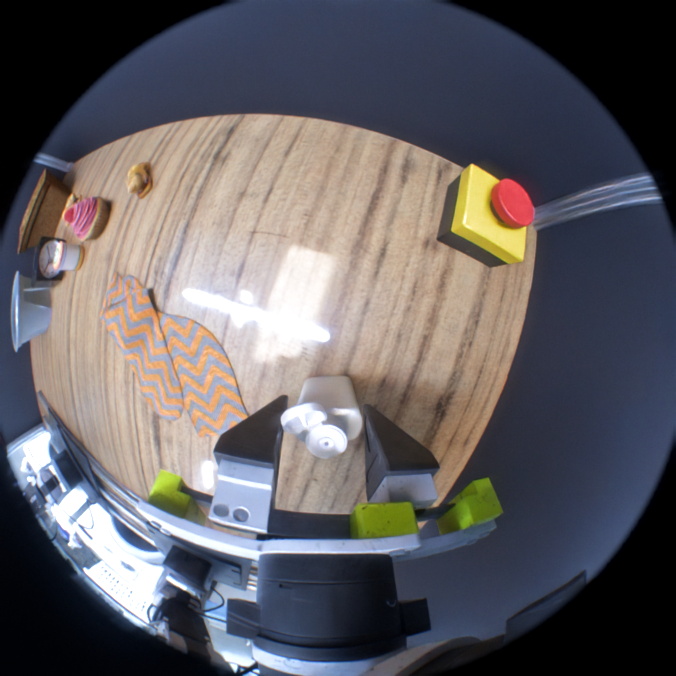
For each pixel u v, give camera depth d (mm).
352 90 128
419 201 200
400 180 197
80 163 148
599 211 90
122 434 222
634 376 58
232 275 204
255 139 185
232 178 191
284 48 73
